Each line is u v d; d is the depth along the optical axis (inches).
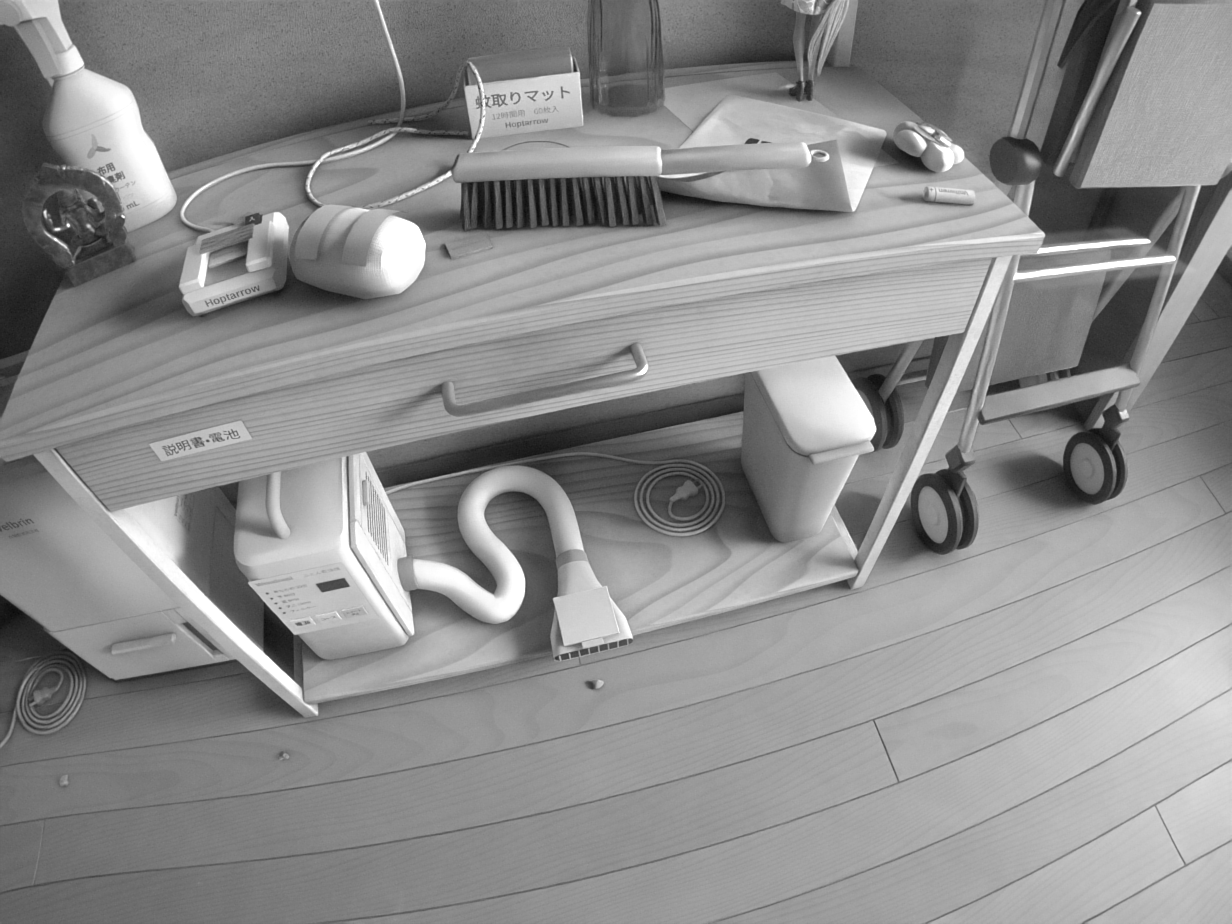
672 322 23.43
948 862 34.42
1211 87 24.88
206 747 39.06
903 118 28.30
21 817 35.25
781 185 22.48
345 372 21.47
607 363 24.16
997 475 50.44
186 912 32.72
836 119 27.79
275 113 28.57
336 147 27.71
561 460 48.97
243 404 21.24
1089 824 34.66
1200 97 25.22
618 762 39.04
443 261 22.16
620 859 35.69
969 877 33.75
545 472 48.38
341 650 39.15
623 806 37.49
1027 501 48.93
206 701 40.94
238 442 22.39
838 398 37.70
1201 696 38.59
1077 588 44.37
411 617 40.99
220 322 20.91
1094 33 24.40
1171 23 21.99
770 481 41.96
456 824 36.87
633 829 36.69
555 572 43.74
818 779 37.98
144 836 35.24
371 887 34.51
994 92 36.48
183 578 28.11
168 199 25.28
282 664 42.69
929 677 41.33
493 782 38.38
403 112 27.61
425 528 45.85
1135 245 37.76
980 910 32.52
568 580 41.30
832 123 27.58
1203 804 34.33
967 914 32.48
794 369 39.06
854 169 25.20
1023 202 30.79
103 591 32.73
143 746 38.82
